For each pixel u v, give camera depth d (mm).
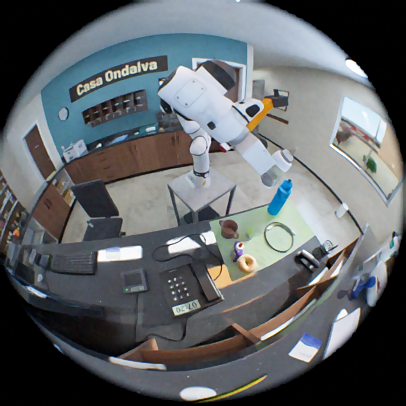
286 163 272
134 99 1538
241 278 438
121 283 409
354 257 139
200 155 717
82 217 1599
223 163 2546
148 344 194
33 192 1624
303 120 2116
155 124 1979
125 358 78
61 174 1533
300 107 2009
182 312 309
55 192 1233
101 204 939
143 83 1452
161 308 353
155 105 1826
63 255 418
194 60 1320
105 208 974
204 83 155
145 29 509
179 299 352
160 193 1959
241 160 2645
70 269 371
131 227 1518
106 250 513
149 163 2154
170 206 1769
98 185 815
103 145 1704
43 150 1322
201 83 153
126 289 376
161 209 1732
